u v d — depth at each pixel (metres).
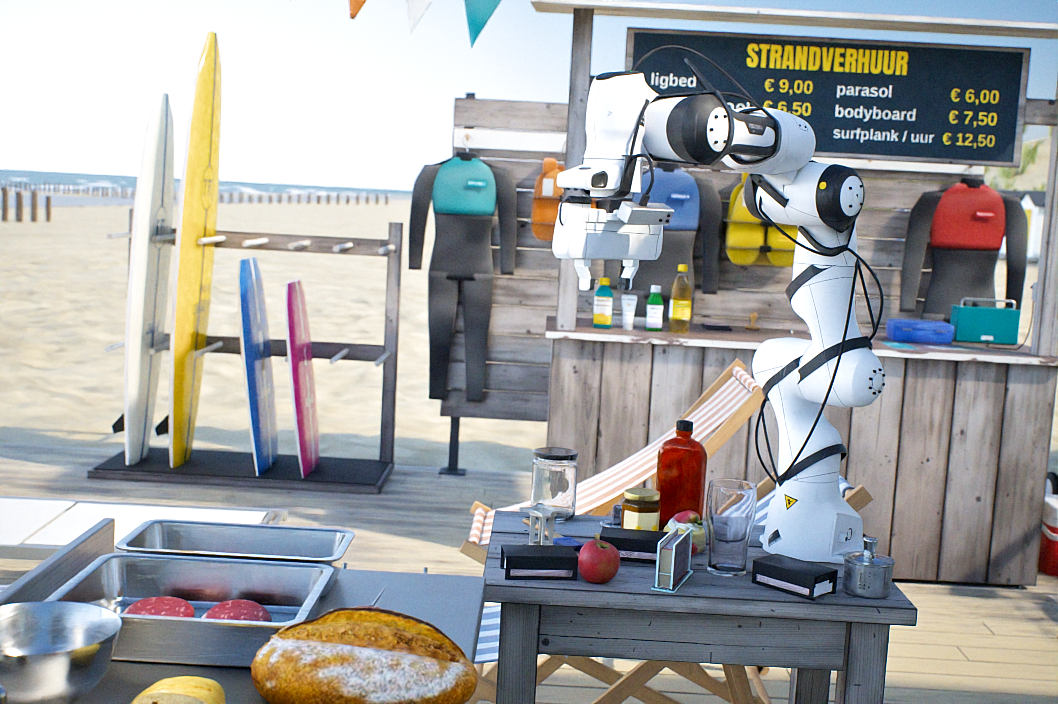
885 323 6.707
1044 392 5.129
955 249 6.573
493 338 6.753
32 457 6.686
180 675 1.552
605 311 5.279
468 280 6.646
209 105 6.257
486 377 6.778
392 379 6.758
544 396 6.784
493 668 3.628
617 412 5.169
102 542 1.966
